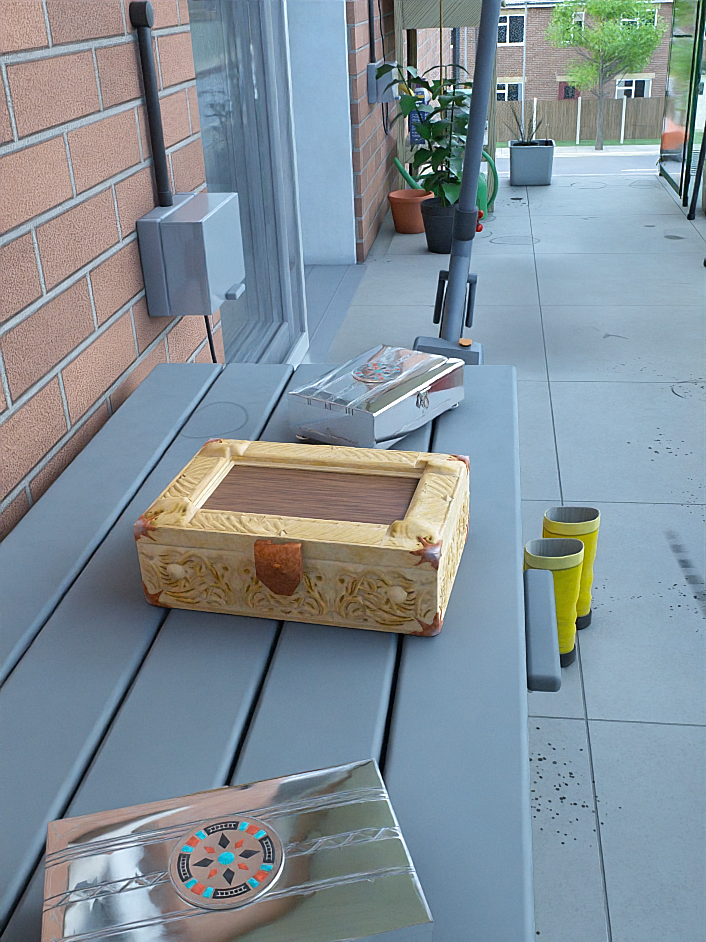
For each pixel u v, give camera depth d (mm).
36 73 965
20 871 520
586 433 2073
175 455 974
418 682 645
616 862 1075
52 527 853
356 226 3346
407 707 623
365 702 630
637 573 1587
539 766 1211
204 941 413
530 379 2360
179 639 699
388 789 561
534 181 4478
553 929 1003
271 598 707
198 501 743
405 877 440
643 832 1111
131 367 1239
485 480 898
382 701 631
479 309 2868
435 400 1000
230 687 649
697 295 2902
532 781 1189
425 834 530
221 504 745
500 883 499
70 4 1037
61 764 590
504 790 556
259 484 772
